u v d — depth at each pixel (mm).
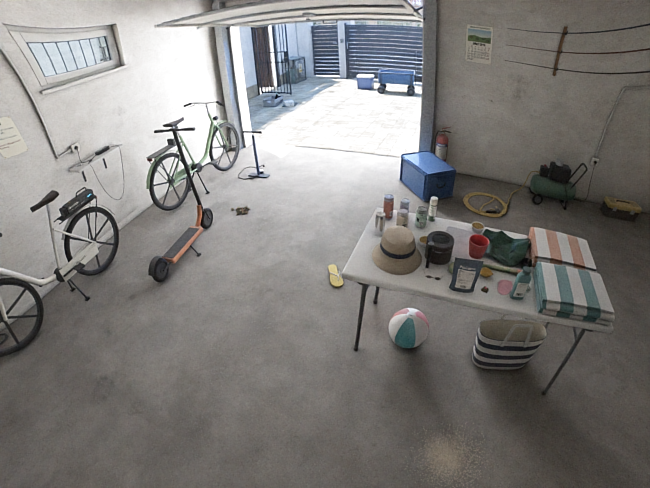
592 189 3418
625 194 3249
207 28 3989
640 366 1753
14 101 2141
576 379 1749
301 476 1519
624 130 2909
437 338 2196
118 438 1642
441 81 3565
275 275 2808
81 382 1947
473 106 3579
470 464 1467
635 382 1674
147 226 3555
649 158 2952
